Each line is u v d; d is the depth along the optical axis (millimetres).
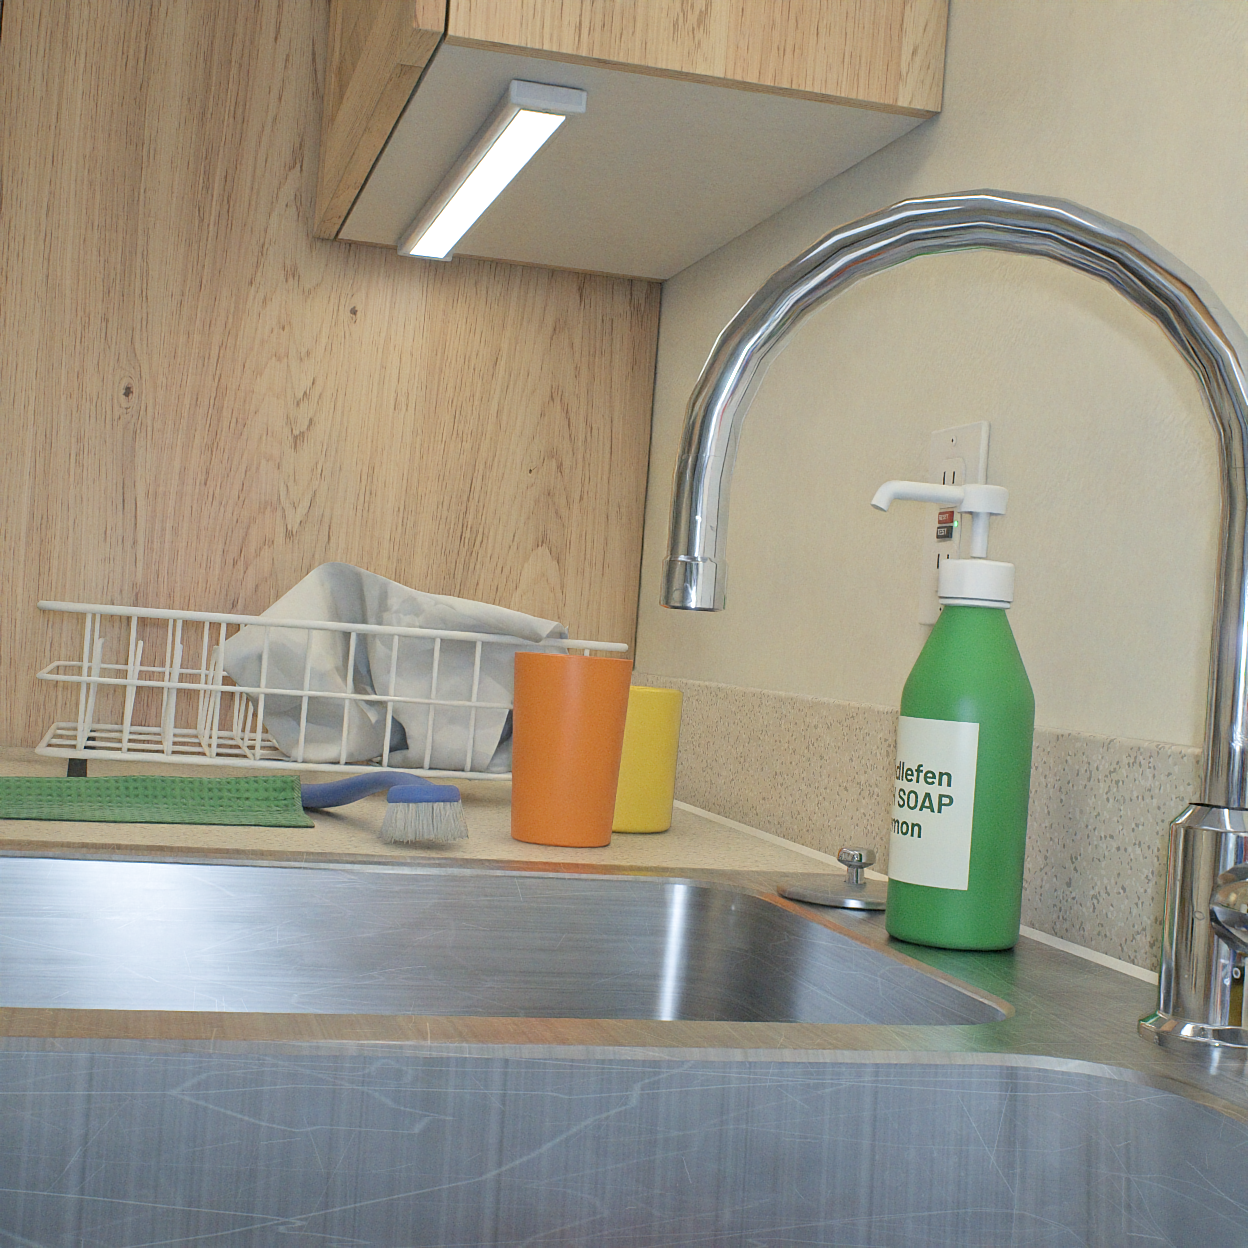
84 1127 523
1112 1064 595
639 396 1696
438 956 952
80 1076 523
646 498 1703
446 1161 549
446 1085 550
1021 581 967
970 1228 591
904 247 676
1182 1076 584
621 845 1147
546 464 1674
